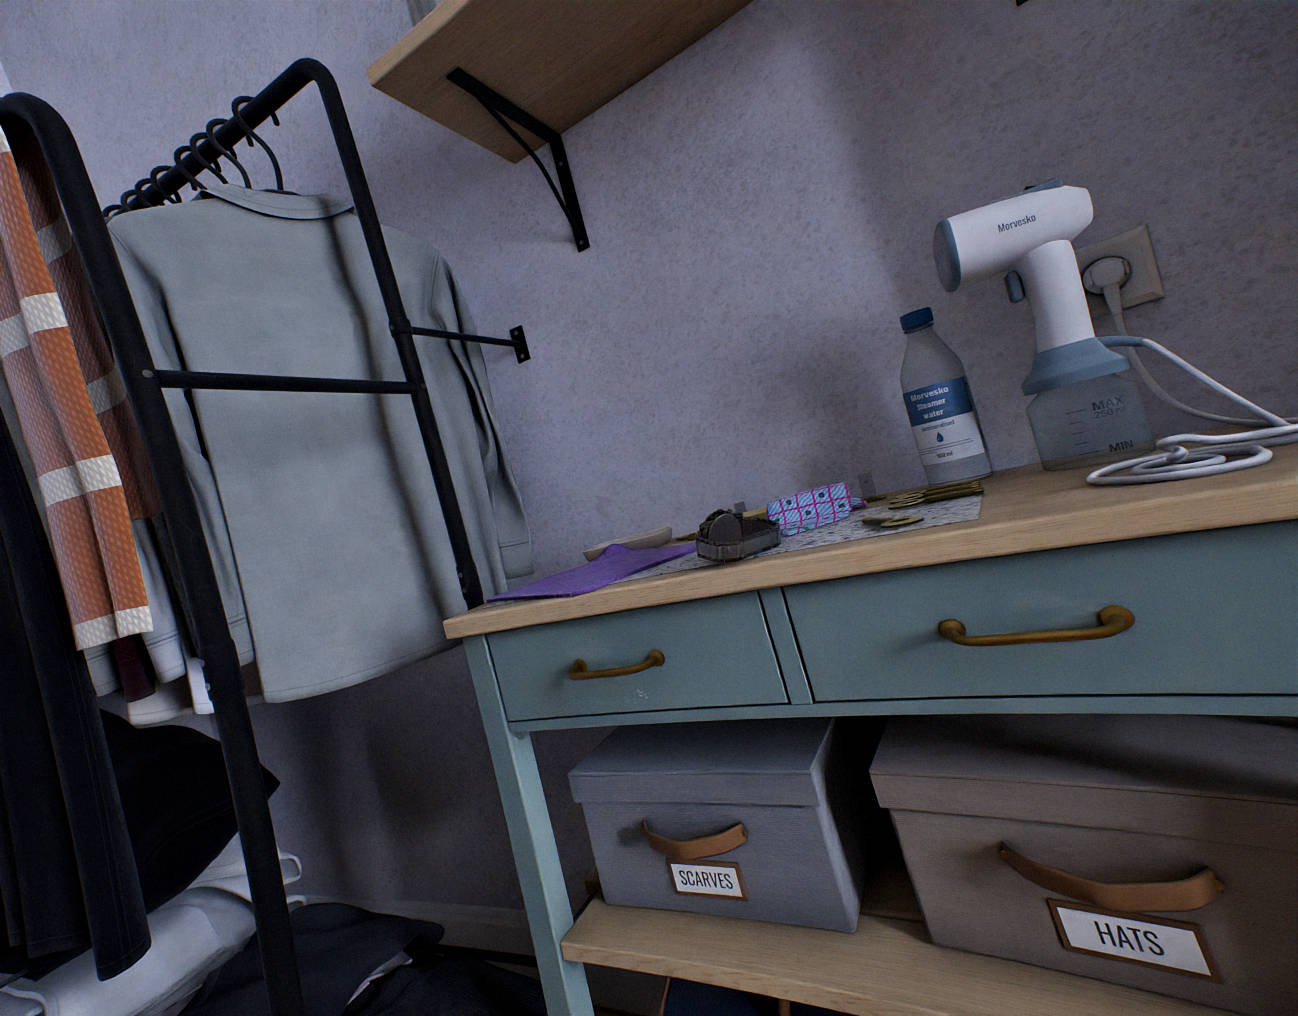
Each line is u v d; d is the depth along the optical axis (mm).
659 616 650
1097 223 794
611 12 887
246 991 1000
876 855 767
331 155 1372
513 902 1370
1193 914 535
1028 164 817
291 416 980
